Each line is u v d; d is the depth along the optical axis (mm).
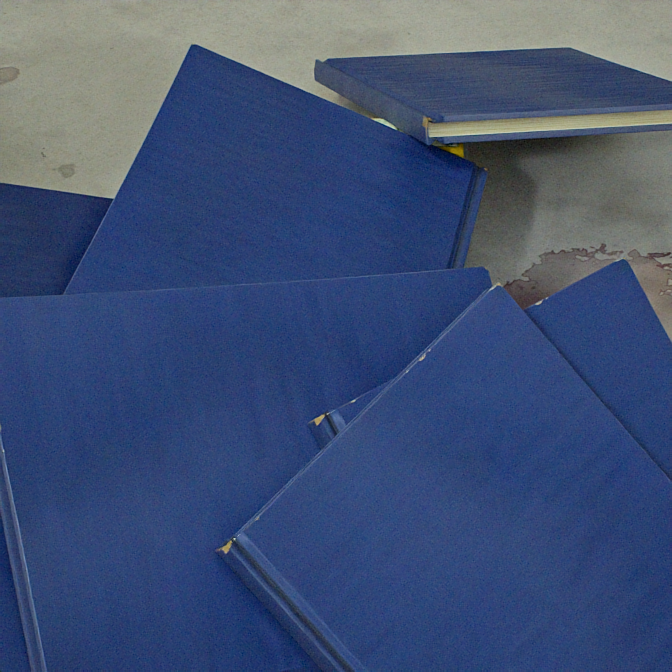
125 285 669
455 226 757
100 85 975
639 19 1007
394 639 591
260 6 1025
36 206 689
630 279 669
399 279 660
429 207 760
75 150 935
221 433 607
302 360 630
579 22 1006
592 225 883
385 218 746
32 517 567
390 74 886
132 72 983
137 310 607
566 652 611
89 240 703
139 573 578
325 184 748
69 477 577
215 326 619
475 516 612
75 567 568
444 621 599
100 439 586
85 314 597
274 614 587
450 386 621
